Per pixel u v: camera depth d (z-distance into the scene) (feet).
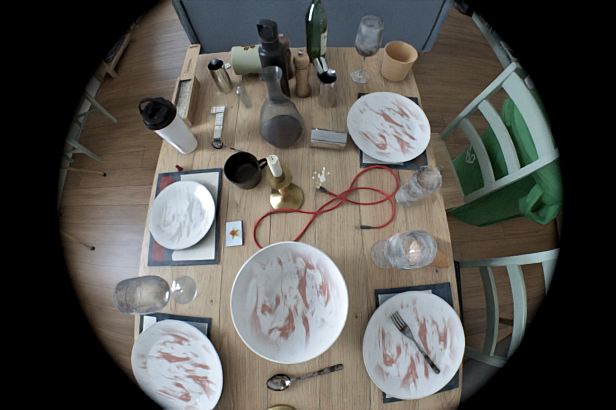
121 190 4.823
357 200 2.093
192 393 1.572
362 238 1.990
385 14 4.715
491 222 4.001
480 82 5.730
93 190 4.836
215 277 1.897
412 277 1.885
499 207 3.373
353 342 1.736
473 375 2.490
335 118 2.367
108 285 4.179
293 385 1.640
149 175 4.925
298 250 1.722
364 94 2.444
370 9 4.618
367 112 2.342
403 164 2.183
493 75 5.846
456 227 4.506
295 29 5.142
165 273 1.904
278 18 4.843
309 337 1.603
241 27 5.007
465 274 4.219
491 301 2.249
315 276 1.806
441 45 6.168
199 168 2.208
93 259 4.338
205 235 1.990
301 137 2.301
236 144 2.284
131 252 4.397
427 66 5.863
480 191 2.804
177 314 1.793
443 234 1.990
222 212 2.070
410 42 5.419
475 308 4.015
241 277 1.616
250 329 1.559
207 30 4.991
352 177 2.163
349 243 1.976
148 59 6.139
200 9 4.428
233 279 1.892
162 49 6.251
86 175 4.965
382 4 4.476
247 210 2.074
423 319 1.745
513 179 2.297
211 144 2.288
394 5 4.475
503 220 3.687
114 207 4.700
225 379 1.649
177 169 2.208
